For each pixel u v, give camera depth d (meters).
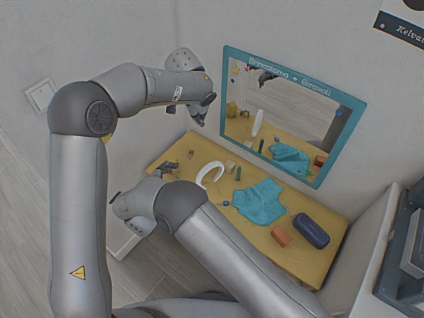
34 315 1.170
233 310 0.542
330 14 0.529
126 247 1.378
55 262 0.295
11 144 1.996
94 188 0.301
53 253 0.296
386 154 0.671
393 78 0.526
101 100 0.286
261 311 0.333
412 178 0.652
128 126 0.945
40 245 1.435
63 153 0.275
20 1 0.424
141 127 1.013
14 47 0.469
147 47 0.816
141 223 0.614
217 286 1.316
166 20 0.815
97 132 0.286
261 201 0.965
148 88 0.359
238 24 0.716
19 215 1.562
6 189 1.695
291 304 0.326
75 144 0.276
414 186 0.608
